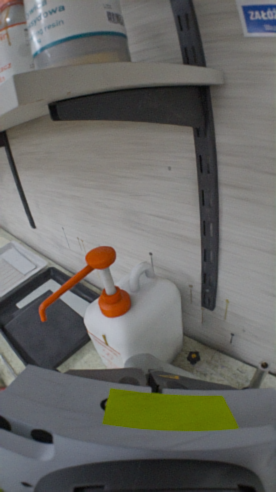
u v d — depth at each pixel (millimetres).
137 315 380
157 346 425
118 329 364
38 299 740
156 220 456
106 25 141
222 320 469
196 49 227
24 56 199
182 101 240
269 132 243
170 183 390
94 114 170
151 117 214
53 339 599
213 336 515
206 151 305
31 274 814
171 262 487
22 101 100
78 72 115
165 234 459
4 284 826
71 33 136
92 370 101
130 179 445
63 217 702
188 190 374
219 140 295
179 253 459
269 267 338
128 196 473
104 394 67
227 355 515
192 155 336
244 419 56
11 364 544
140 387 74
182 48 237
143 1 223
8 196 975
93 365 528
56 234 799
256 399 66
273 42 172
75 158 522
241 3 158
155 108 214
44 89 105
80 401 61
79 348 563
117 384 74
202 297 458
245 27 178
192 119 261
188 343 540
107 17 138
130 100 190
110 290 369
